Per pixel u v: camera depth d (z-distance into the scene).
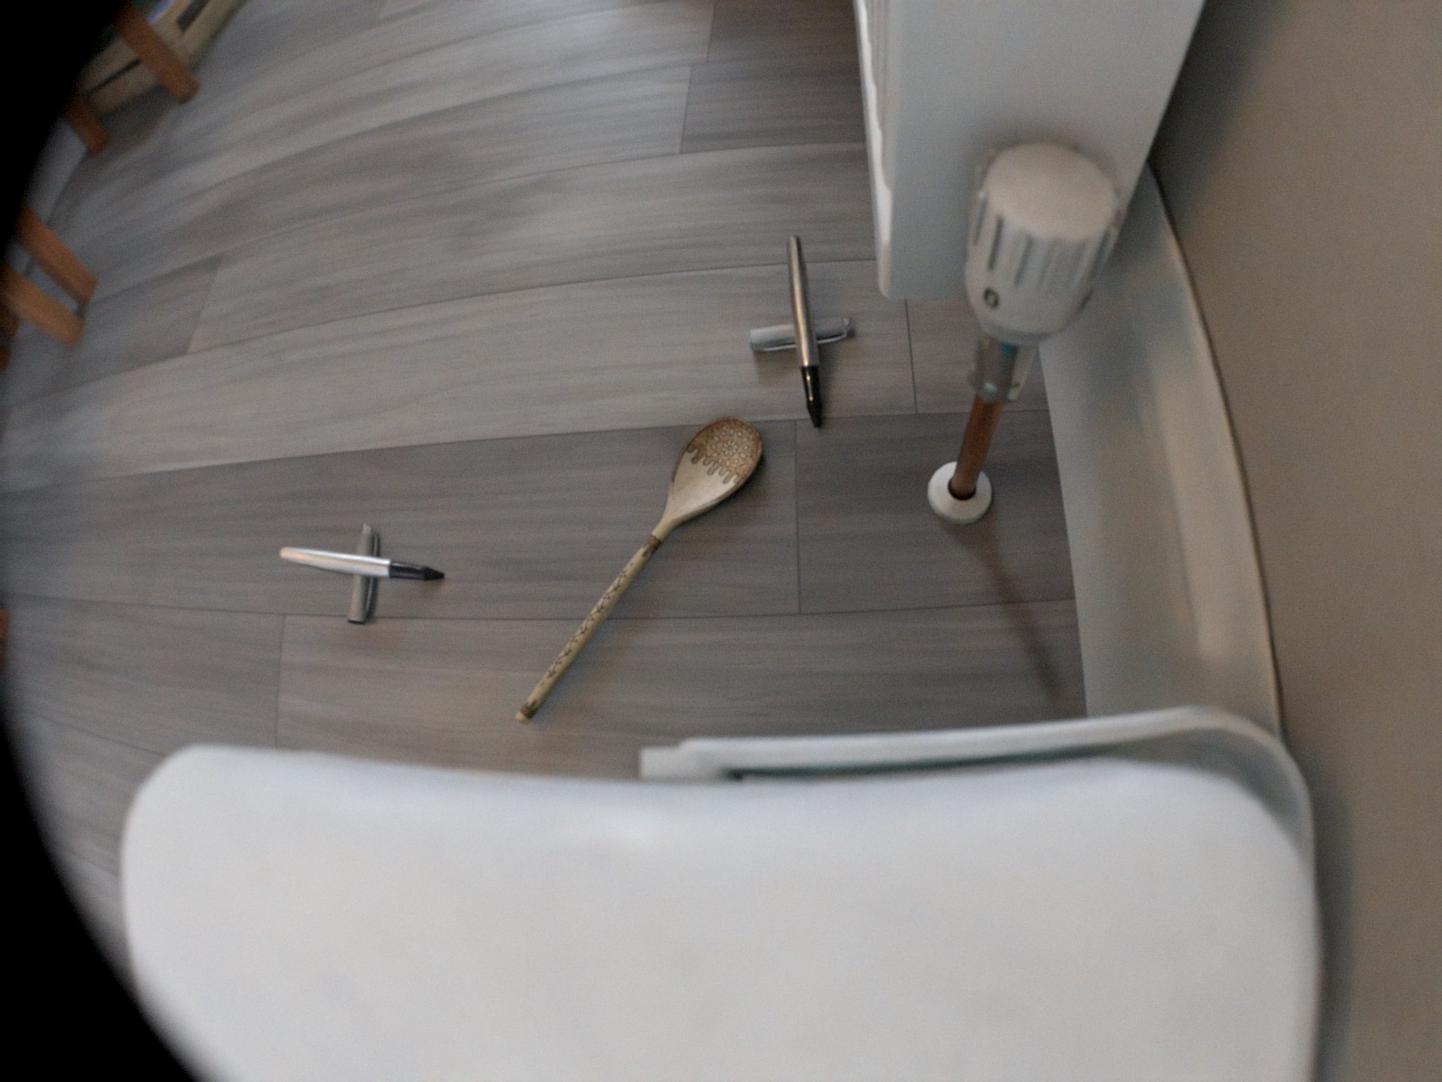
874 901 0.103
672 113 0.615
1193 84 0.277
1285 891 0.101
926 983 0.098
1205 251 0.296
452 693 0.445
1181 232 0.317
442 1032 0.093
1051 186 0.227
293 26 0.759
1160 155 0.326
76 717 0.421
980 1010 0.096
